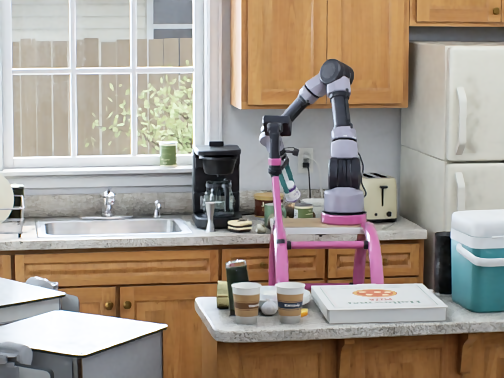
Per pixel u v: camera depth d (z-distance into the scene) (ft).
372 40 20.724
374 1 20.656
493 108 19.606
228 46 21.462
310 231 18.471
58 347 13.915
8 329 14.651
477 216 15.100
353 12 20.625
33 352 13.951
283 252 17.433
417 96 21.007
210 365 14.984
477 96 19.546
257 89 20.528
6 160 21.365
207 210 19.989
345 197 18.640
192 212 20.928
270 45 20.489
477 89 19.533
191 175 21.572
